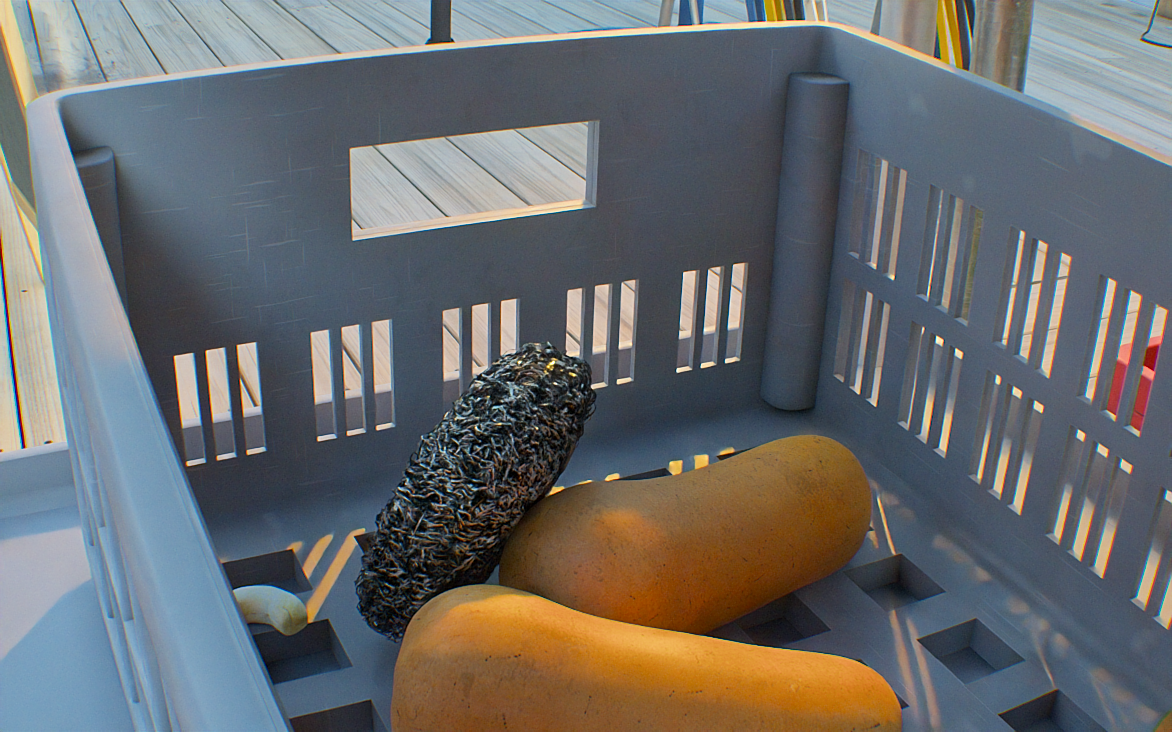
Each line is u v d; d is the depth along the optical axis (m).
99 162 0.382
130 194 0.406
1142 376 0.835
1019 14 0.800
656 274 0.508
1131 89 3.338
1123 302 0.384
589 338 0.507
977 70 0.827
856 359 0.521
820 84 0.486
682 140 0.488
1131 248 0.376
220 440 0.515
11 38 1.361
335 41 3.369
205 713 0.147
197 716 0.148
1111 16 4.334
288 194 0.430
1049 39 3.838
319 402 0.528
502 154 2.529
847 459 0.433
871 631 0.422
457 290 0.473
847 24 3.787
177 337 0.433
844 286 0.517
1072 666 0.404
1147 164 0.364
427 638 0.329
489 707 0.317
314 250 0.443
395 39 3.391
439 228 0.460
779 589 0.415
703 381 0.539
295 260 0.441
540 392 0.374
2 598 0.435
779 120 0.503
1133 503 0.391
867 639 0.418
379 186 2.348
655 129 0.481
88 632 0.422
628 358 0.584
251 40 3.386
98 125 0.392
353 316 0.460
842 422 0.533
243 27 3.532
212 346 0.440
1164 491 0.381
